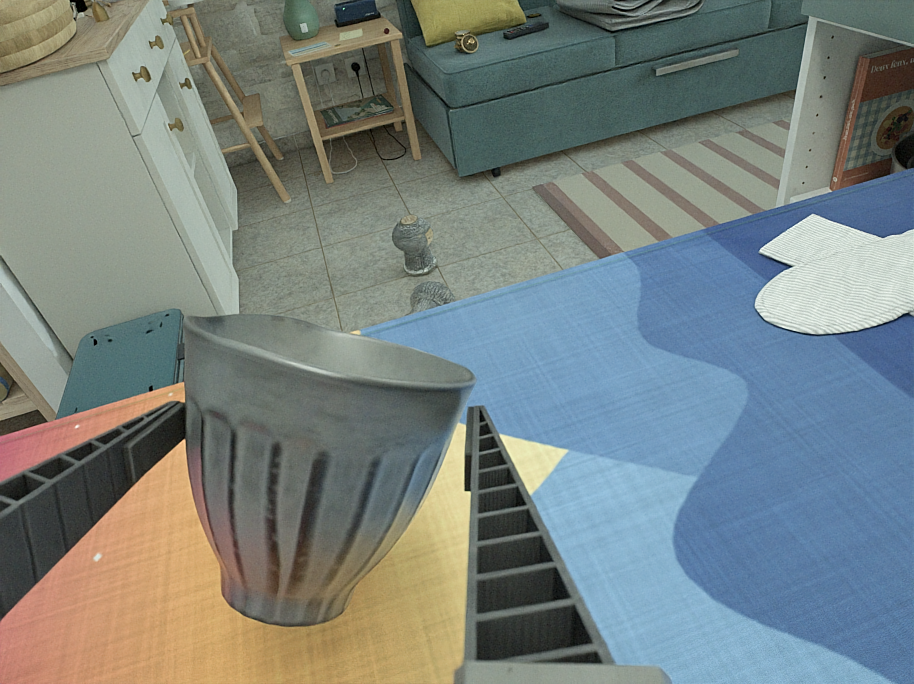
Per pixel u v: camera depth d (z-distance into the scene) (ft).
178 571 0.920
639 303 1.234
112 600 0.898
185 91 6.371
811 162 3.694
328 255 7.007
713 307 1.191
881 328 1.079
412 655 0.774
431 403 0.537
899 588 0.741
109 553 0.964
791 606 0.747
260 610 0.585
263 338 0.707
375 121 8.335
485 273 6.248
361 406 0.500
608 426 1.007
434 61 7.346
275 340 0.718
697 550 0.822
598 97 7.535
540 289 1.320
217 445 0.526
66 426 1.216
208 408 0.522
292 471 0.510
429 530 0.910
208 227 5.536
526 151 7.697
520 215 7.031
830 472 0.879
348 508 0.532
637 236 6.310
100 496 0.479
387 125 9.791
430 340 1.246
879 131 3.564
